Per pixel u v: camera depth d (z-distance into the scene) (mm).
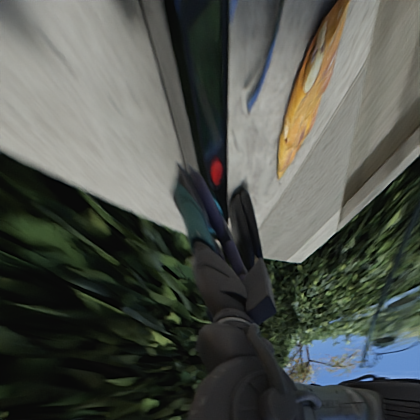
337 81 205
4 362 282
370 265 1103
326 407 95
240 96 155
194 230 77
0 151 321
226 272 75
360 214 1076
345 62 198
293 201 312
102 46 116
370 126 675
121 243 396
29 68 115
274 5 139
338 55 188
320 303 1410
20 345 234
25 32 109
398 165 678
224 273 74
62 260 236
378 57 634
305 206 363
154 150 150
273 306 76
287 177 252
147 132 142
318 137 246
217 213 95
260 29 141
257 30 140
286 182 258
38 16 107
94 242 352
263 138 188
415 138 652
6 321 286
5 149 135
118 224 251
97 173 151
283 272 1232
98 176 152
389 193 944
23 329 293
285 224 367
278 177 225
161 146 150
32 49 112
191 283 367
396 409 138
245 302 79
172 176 167
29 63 114
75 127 132
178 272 341
